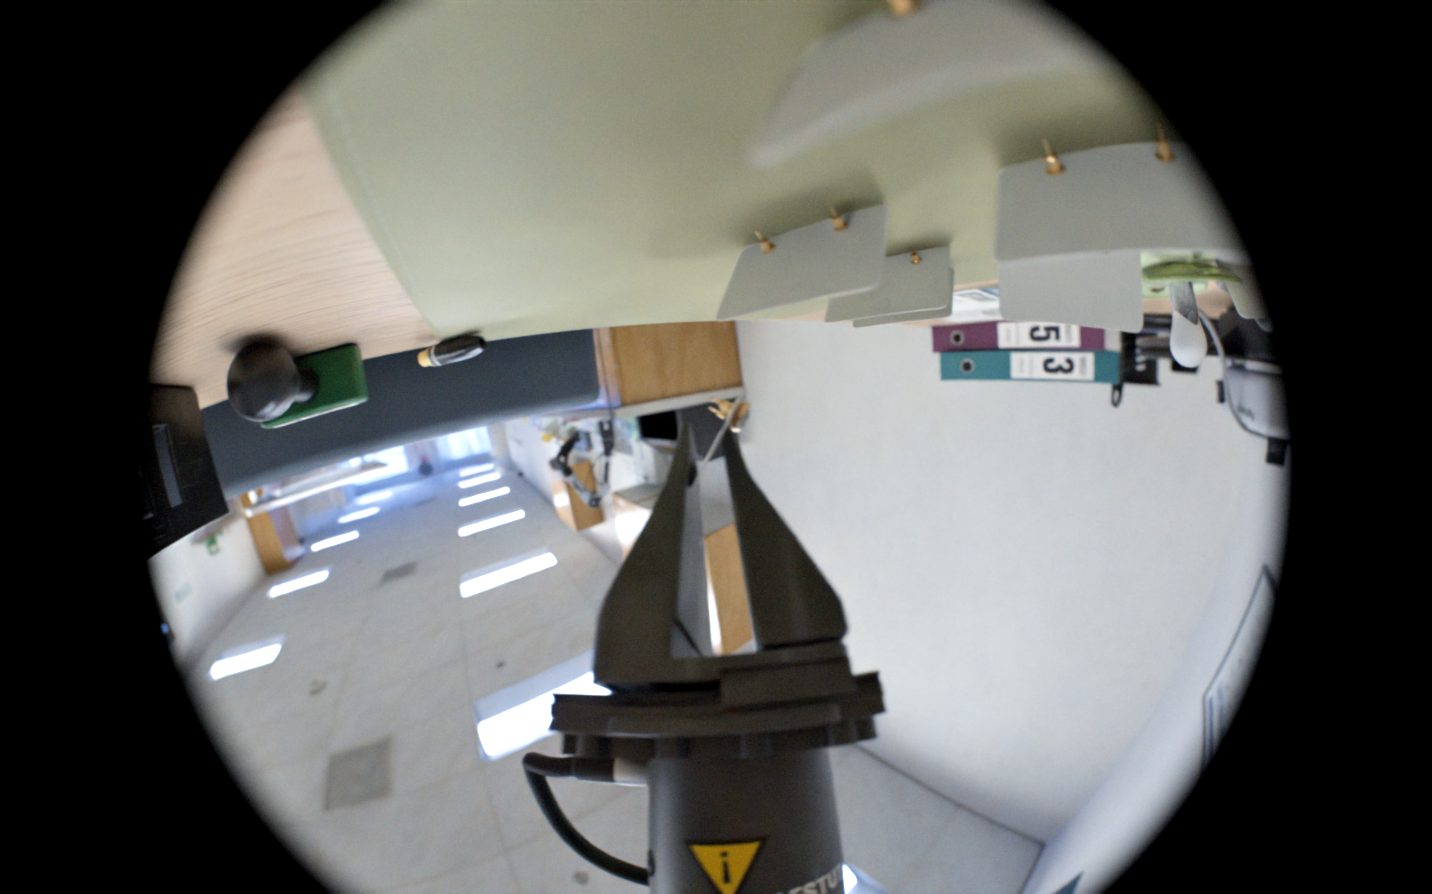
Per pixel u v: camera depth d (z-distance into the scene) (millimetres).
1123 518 624
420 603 3371
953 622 1083
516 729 1899
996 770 980
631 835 1245
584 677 2430
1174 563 514
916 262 131
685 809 72
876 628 1362
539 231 82
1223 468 392
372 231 53
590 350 309
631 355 1291
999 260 56
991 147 52
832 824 73
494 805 1337
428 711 1931
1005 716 949
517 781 1502
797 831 66
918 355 990
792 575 86
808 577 85
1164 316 255
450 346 173
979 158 57
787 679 72
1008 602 917
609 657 78
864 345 1122
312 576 4198
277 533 4174
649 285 159
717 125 51
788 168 69
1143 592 586
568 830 97
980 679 1021
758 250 116
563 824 97
